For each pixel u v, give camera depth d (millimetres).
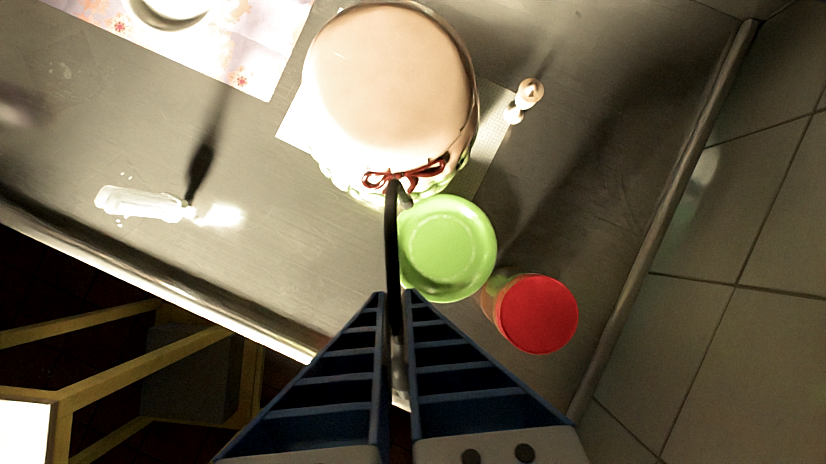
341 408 104
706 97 576
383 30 371
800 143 434
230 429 1459
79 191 593
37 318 1477
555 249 578
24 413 554
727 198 504
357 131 368
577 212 578
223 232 588
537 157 580
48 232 578
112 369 695
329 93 368
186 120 591
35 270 1481
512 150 581
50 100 596
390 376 133
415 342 136
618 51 580
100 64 595
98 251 582
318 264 585
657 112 578
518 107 521
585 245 578
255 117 589
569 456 87
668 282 544
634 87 579
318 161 454
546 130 581
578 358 576
